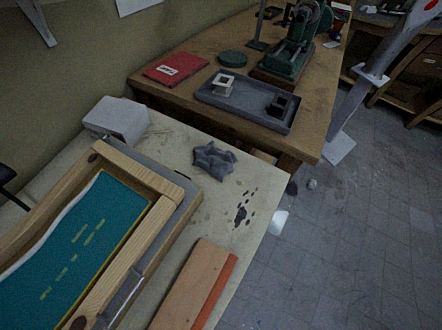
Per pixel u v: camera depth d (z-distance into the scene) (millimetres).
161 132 622
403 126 1961
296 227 1290
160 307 356
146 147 589
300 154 547
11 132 411
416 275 1121
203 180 541
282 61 605
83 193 409
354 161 1619
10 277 311
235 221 485
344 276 1114
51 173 522
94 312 273
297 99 631
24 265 322
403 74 1794
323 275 1120
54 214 381
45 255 335
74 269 328
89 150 444
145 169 425
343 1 1629
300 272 1132
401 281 1097
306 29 722
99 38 502
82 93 551
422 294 1066
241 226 480
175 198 394
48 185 500
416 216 1356
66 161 547
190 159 574
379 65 1029
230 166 544
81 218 384
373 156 1668
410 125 1894
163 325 337
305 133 573
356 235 1264
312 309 1012
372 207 1386
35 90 418
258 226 482
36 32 370
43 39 385
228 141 988
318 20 675
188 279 389
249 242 460
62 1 383
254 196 524
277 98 582
